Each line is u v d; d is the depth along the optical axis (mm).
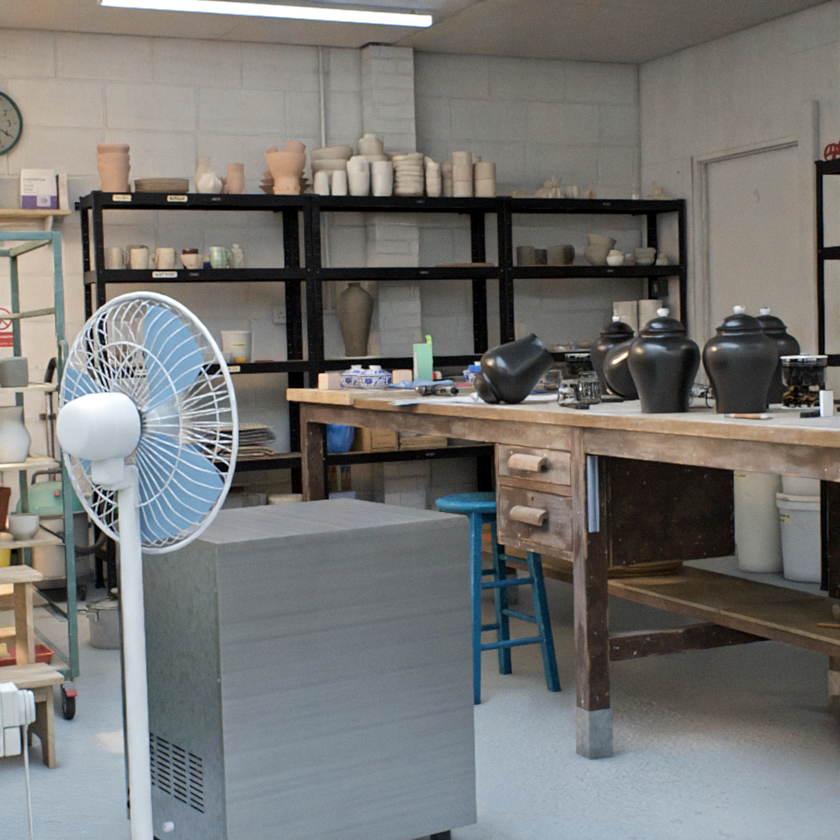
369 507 3302
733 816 3410
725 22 7146
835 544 4241
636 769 3799
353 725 2963
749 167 7441
